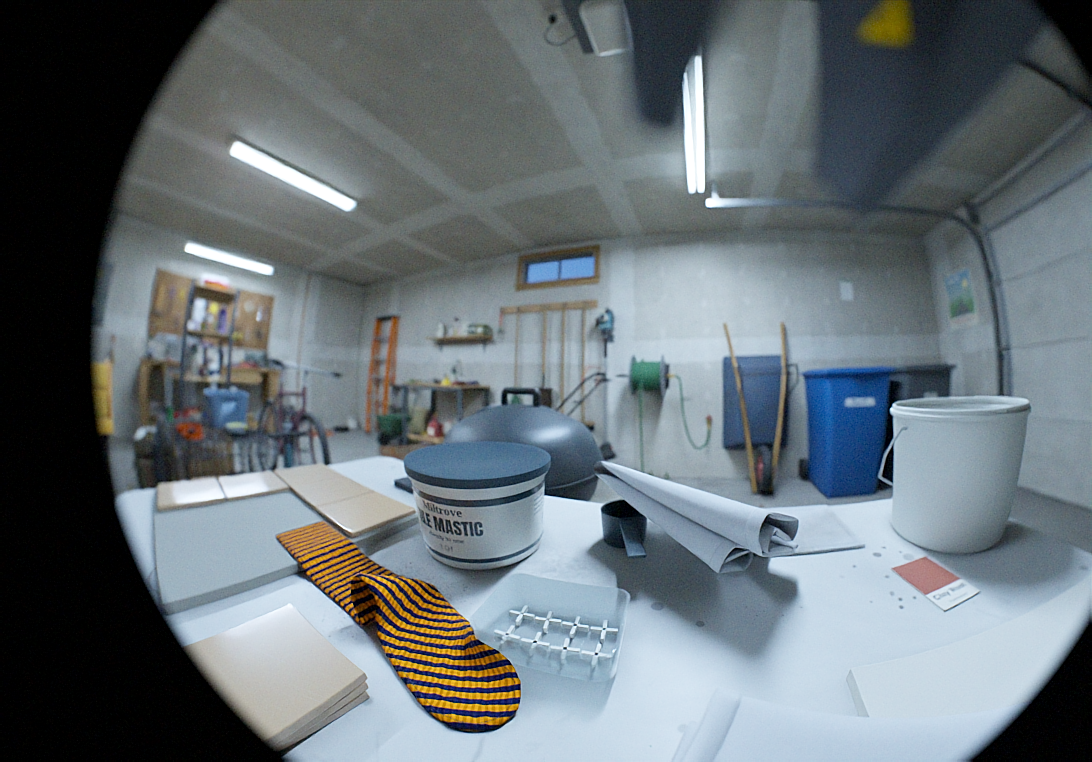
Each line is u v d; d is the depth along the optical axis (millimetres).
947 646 80
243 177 1068
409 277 3840
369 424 3574
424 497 255
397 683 94
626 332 2992
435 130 1395
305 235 2191
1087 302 561
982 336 1623
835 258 2588
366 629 129
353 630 122
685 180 2091
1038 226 874
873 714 63
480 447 389
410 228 2549
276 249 2276
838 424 1868
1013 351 1244
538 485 320
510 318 3316
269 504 221
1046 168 677
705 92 1262
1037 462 903
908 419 269
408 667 108
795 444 2517
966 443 194
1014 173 979
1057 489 672
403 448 1656
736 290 2792
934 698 51
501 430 648
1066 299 729
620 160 1878
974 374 1721
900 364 2331
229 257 1650
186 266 1255
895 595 164
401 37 738
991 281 1468
